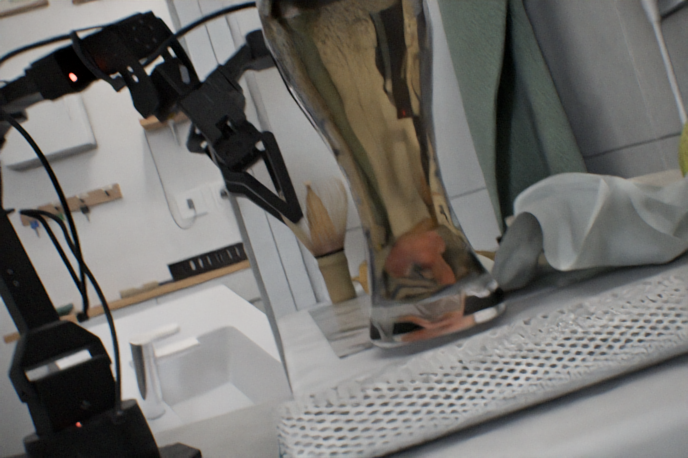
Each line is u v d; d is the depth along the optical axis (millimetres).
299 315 760
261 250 1179
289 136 1188
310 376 440
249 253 1259
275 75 1187
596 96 1058
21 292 932
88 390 925
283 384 1745
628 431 225
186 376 1855
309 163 1191
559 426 240
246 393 1852
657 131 936
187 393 1854
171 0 1249
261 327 1895
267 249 1180
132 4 2588
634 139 995
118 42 721
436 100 1212
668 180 733
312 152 1192
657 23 820
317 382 418
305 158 1191
